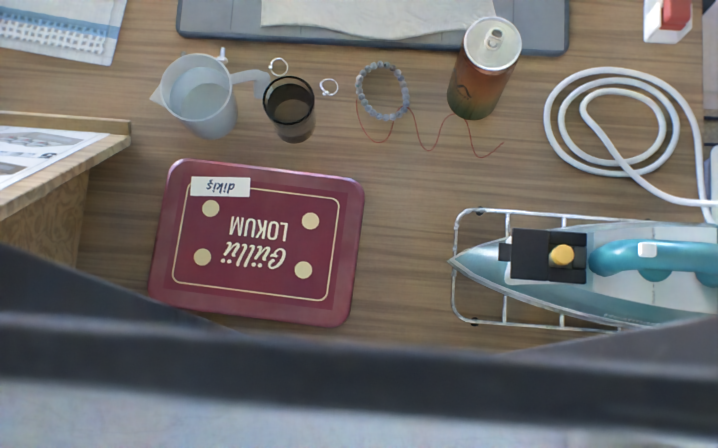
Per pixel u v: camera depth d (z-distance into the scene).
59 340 0.064
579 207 0.844
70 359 0.064
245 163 0.857
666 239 0.750
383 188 0.850
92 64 0.882
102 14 0.892
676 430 0.062
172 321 0.204
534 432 0.633
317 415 0.637
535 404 0.063
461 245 0.837
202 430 0.635
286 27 0.880
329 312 0.763
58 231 0.783
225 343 0.064
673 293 0.740
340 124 0.865
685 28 0.845
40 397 0.642
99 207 0.849
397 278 0.830
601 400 0.063
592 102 0.867
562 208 0.844
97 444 0.634
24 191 0.614
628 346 0.167
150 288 0.769
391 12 0.881
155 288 0.769
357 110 0.868
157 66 0.881
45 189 0.648
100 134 0.845
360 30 0.877
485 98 0.791
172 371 0.063
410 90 0.872
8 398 0.642
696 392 0.063
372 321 0.822
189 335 0.064
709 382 0.063
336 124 0.865
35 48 0.884
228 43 0.886
